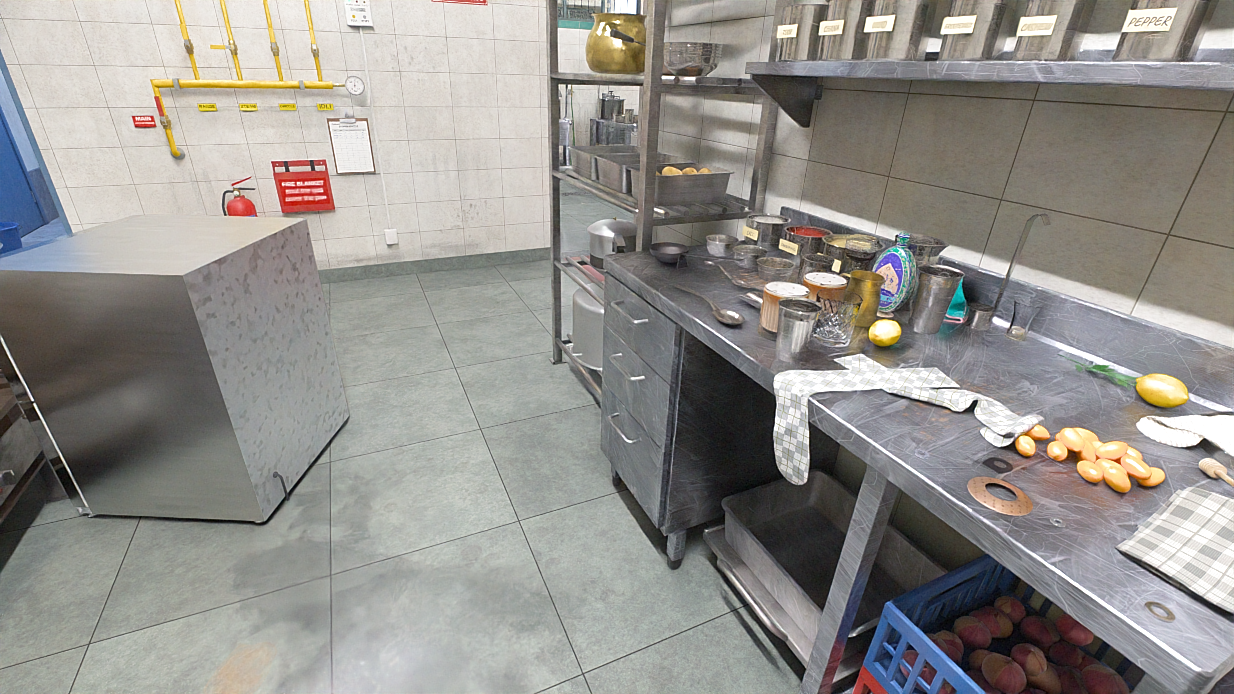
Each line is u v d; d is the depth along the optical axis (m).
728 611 1.510
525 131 3.819
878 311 1.240
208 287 1.444
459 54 3.454
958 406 0.881
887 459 0.775
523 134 3.822
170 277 1.359
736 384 1.416
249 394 1.625
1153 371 0.976
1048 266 1.127
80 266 1.394
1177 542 0.608
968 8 1.004
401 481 1.948
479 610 1.491
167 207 3.154
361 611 1.476
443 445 2.142
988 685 0.919
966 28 1.011
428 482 1.947
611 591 1.559
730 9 1.879
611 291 1.567
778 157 1.788
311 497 1.861
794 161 1.727
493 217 3.976
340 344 2.891
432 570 1.605
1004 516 0.664
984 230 1.233
